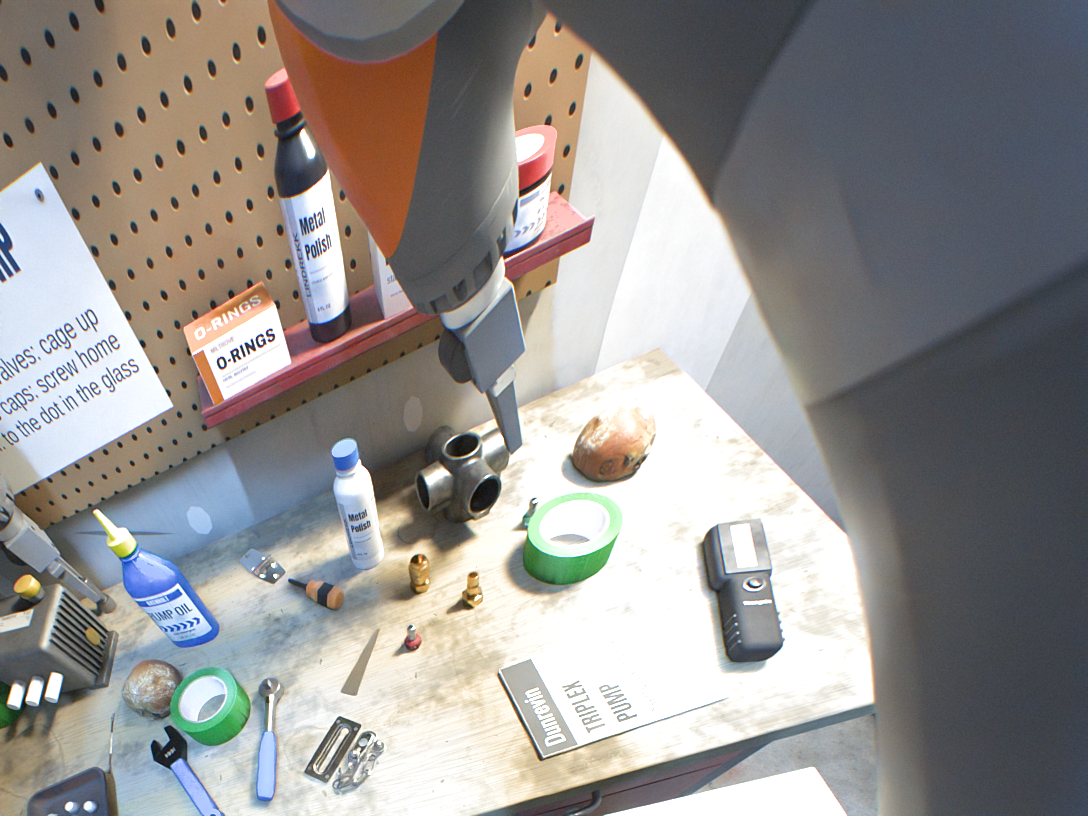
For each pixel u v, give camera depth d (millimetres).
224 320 488
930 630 59
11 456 601
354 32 173
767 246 54
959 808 63
